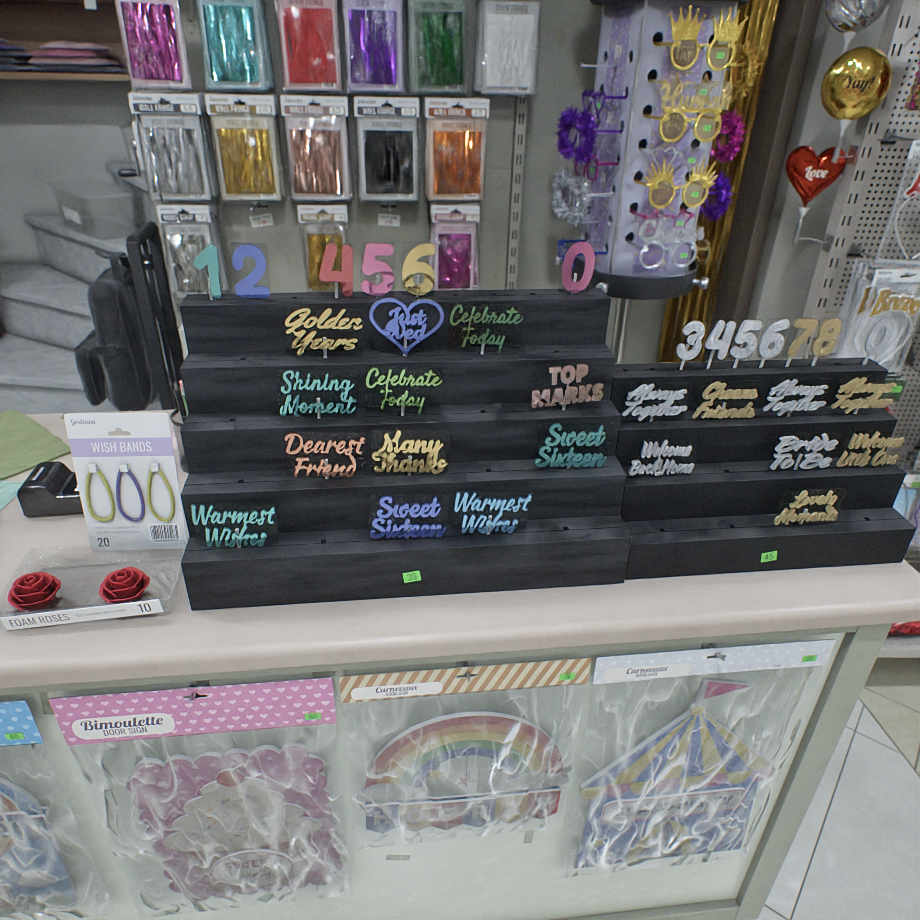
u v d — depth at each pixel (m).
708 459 0.990
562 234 2.093
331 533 0.900
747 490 0.963
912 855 1.540
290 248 1.944
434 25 1.610
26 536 1.011
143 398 1.970
